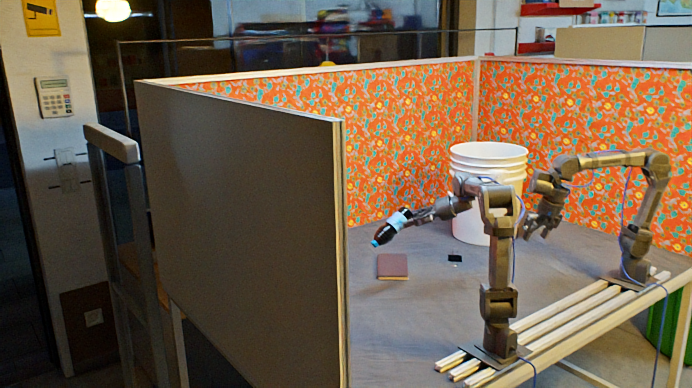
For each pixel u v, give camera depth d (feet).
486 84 8.801
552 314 5.514
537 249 7.119
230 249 4.523
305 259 3.525
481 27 13.983
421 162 8.620
